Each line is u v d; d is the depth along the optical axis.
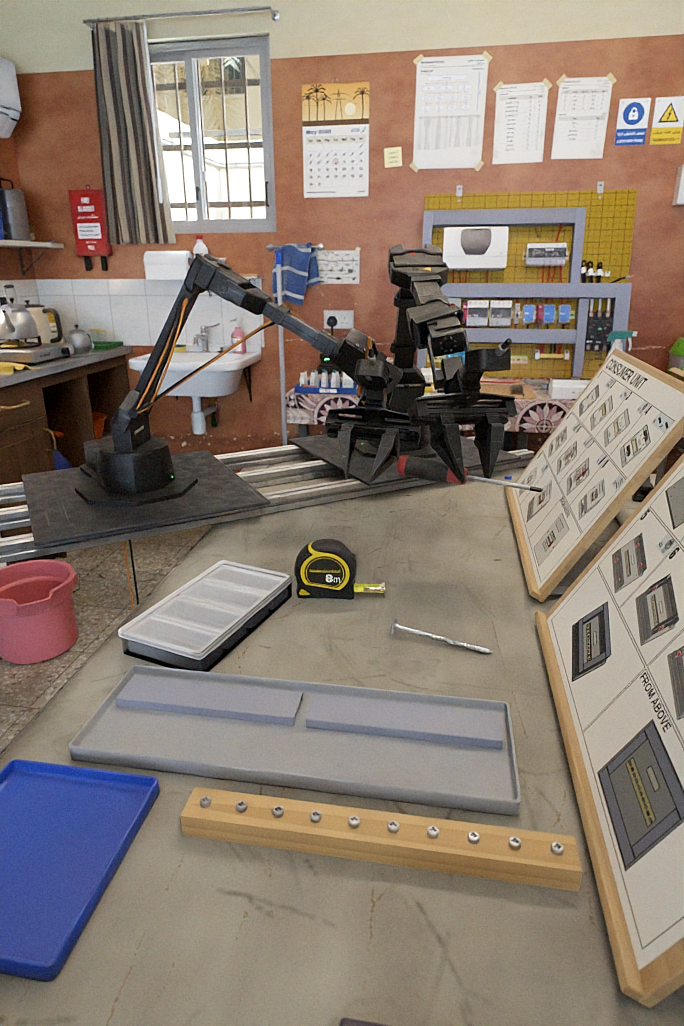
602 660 0.619
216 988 0.397
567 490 0.960
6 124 2.825
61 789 0.543
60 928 0.428
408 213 2.914
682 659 0.513
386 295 3.054
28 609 2.034
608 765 0.525
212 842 0.498
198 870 0.475
